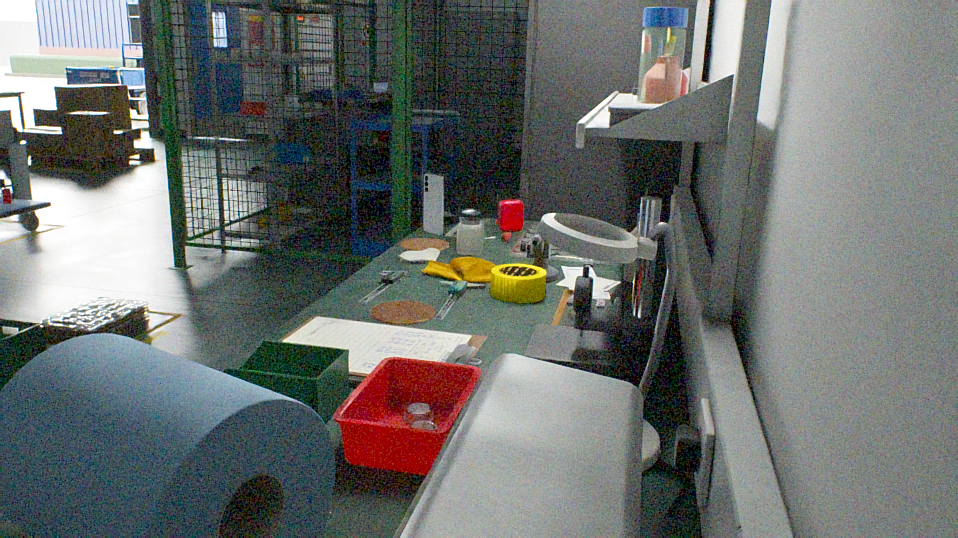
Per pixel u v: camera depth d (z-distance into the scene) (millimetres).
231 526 671
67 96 9628
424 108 9344
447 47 9222
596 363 1115
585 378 234
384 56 9493
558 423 203
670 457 945
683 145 2091
